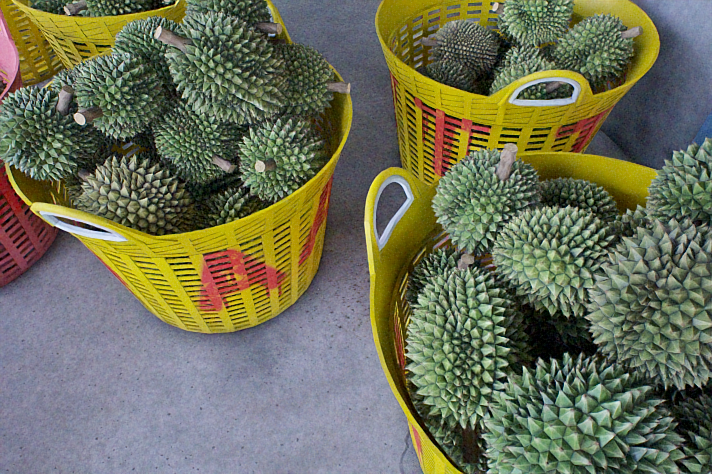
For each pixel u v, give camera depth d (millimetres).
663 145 1608
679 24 1454
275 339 1315
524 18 1362
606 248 736
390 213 1593
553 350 881
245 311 1283
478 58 1423
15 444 1155
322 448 1141
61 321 1356
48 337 1326
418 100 1325
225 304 1197
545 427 559
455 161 1401
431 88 1233
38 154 978
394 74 1358
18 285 1432
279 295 1402
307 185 984
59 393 1230
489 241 886
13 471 1119
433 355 715
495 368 696
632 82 1191
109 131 994
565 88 1243
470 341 714
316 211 1159
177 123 1040
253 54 935
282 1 2492
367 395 1218
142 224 979
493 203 852
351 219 1578
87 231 908
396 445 1144
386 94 1996
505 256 783
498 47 1591
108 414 1196
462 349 710
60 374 1261
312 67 1131
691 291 569
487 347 698
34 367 1274
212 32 909
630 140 1727
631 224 841
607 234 750
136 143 1334
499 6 1510
